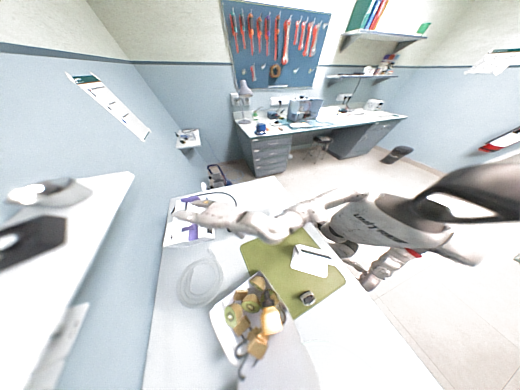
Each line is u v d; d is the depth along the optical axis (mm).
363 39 1241
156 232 481
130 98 702
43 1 434
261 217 232
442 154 1847
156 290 386
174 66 996
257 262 431
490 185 156
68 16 516
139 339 298
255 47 1040
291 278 399
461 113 1576
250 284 387
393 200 313
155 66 965
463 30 1367
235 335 308
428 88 1726
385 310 866
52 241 166
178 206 514
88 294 252
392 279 994
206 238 437
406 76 1783
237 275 405
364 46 1296
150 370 277
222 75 1136
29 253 155
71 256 164
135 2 731
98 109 464
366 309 349
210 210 258
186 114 1314
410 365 283
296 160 2296
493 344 760
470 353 735
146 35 837
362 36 1155
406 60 1575
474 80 1421
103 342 244
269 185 721
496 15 1204
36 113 292
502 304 890
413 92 1861
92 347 229
